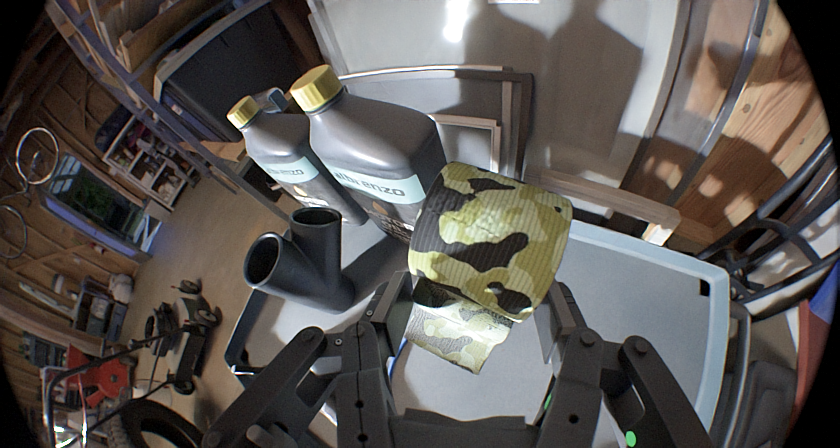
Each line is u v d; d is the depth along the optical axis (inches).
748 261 8.31
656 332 6.54
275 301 13.71
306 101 5.85
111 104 56.90
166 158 81.52
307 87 5.45
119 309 74.88
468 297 3.40
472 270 2.99
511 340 8.94
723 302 4.78
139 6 8.64
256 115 8.62
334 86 5.93
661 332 6.42
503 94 16.07
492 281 2.90
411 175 6.39
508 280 2.78
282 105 20.34
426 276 3.60
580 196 17.92
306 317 12.47
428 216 3.15
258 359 12.01
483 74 15.24
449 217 3.04
